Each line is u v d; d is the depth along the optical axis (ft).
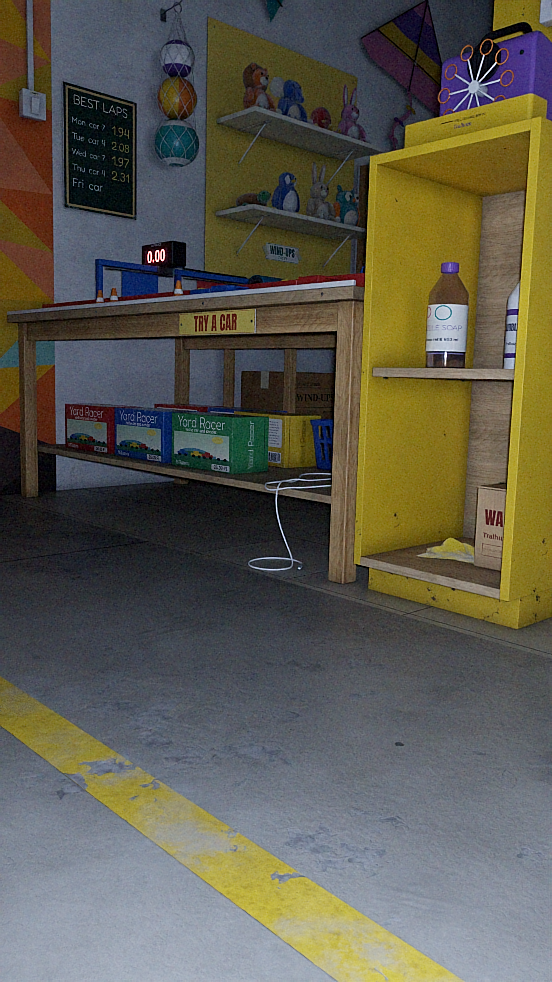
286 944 2.056
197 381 11.009
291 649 4.292
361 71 12.431
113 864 2.371
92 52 9.405
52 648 4.207
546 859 2.455
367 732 3.306
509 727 3.391
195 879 2.311
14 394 9.255
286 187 11.001
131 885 2.276
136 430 8.062
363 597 5.356
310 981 1.932
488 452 5.994
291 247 11.854
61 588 5.377
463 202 5.715
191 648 4.265
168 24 10.043
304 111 11.014
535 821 2.667
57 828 2.550
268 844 2.494
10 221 8.982
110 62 9.574
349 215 11.806
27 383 9.015
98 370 9.958
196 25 10.320
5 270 9.010
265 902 2.214
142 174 10.047
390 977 1.948
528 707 3.606
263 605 5.105
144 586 5.484
